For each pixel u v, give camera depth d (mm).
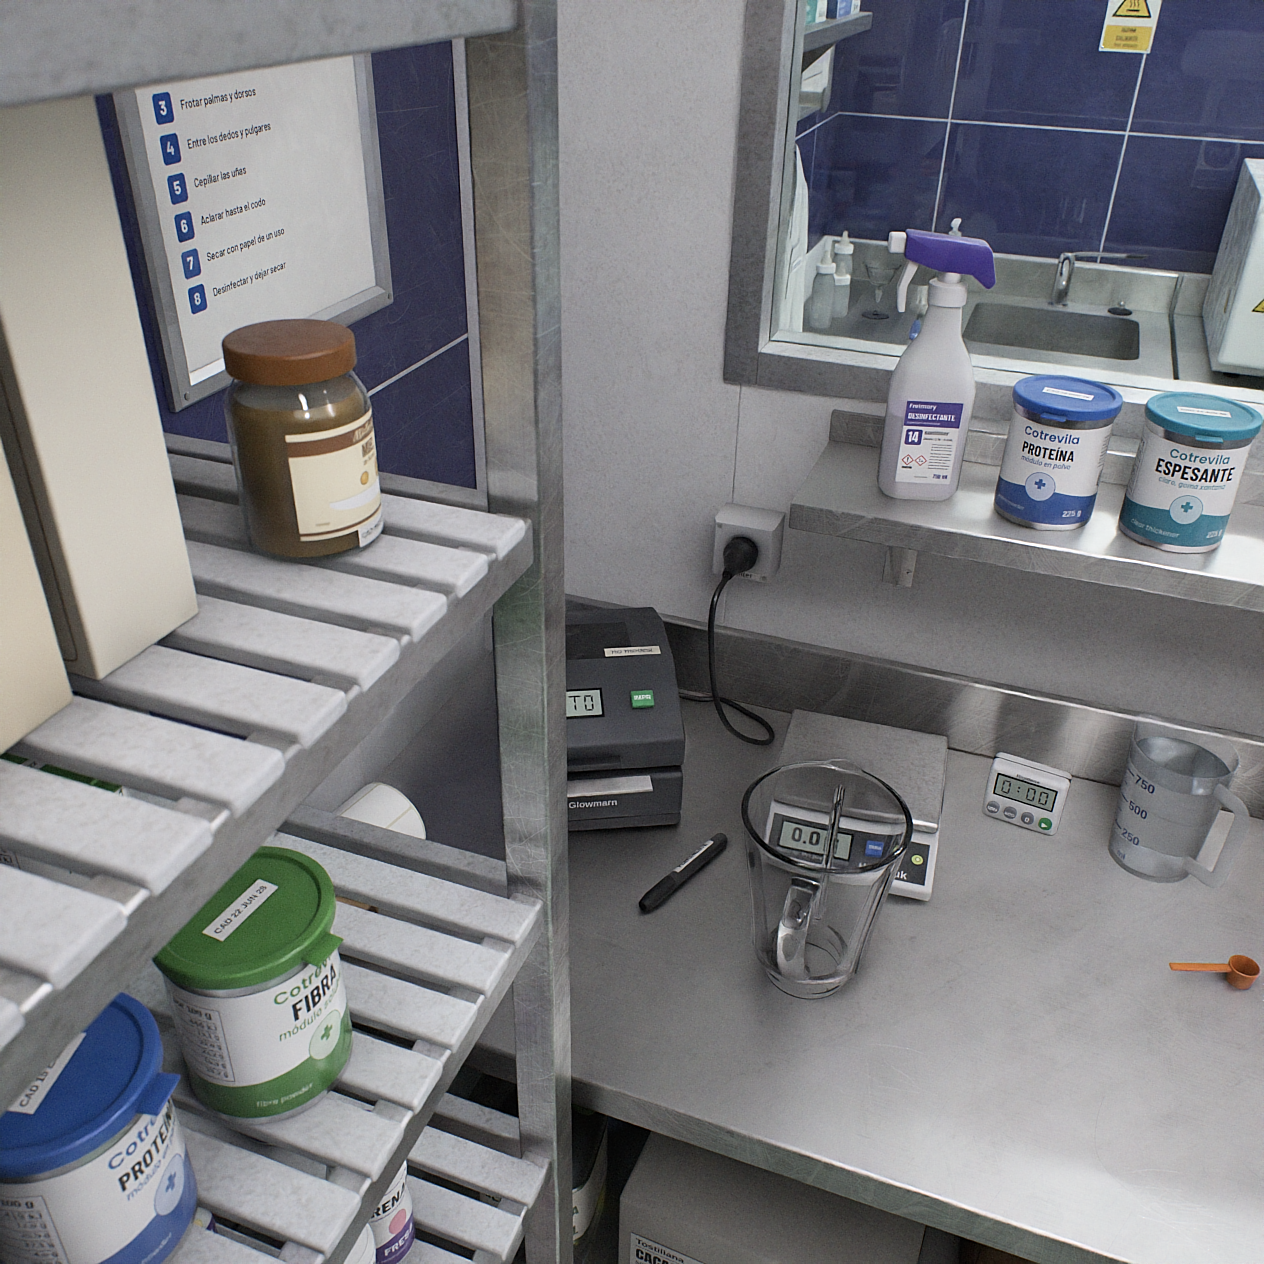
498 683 737
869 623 1426
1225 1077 1034
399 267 1251
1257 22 2770
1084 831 1313
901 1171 949
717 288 1287
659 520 1460
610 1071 1026
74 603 487
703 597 1493
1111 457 1215
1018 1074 1032
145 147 867
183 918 431
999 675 1398
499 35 539
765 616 1474
